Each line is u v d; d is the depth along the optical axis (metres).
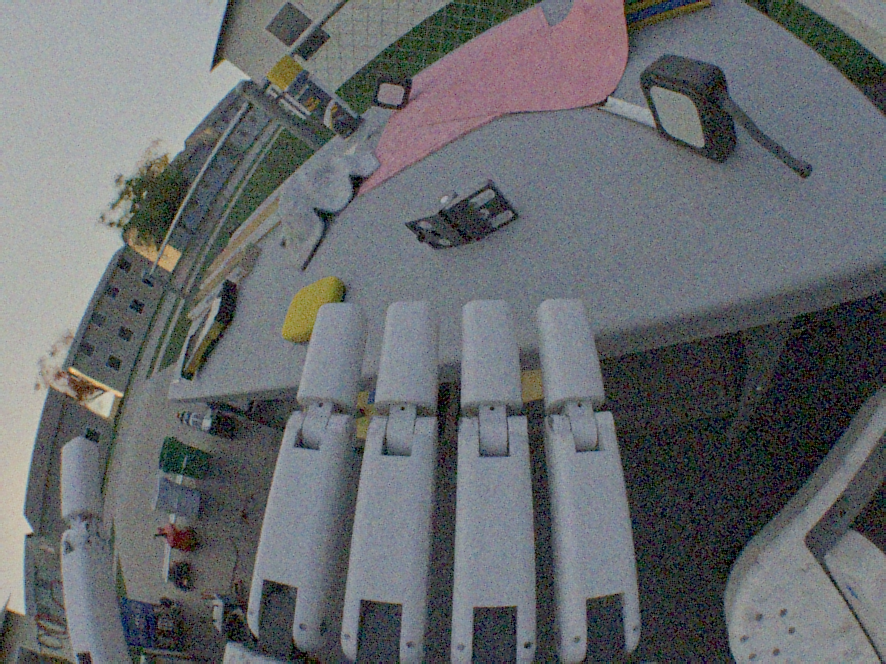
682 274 0.165
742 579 0.268
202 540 1.980
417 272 0.316
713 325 0.160
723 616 0.417
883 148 0.083
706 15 0.217
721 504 0.558
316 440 0.077
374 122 0.648
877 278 0.091
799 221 0.124
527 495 0.064
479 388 0.080
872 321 0.427
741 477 0.554
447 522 0.979
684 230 0.173
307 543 0.059
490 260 0.265
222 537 1.797
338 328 0.093
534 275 0.232
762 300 0.134
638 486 0.707
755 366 0.267
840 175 0.108
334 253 0.454
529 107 0.321
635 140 0.222
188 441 3.000
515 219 0.266
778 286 0.126
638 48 0.262
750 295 0.136
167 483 2.129
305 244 0.535
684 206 0.178
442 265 0.298
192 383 0.719
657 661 0.445
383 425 0.078
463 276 0.276
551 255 0.230
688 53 0.217
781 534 0.258
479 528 0.060
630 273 0.187
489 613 0.753
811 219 0.119
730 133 0.153
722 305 0.146
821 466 0.309
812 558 0.203
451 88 0.473
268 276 0.615
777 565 0.234
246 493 1.801
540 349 0.092
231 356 0.573
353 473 1.322
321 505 0.065
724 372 0.455
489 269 0.261
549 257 0.230
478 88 0.415
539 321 0.093
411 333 0.090
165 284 2.798
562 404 0.080
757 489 0.515
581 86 0.288
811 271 0.114
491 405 0.080
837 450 0.285
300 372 0.375
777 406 0.558
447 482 1.049
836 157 0.111
